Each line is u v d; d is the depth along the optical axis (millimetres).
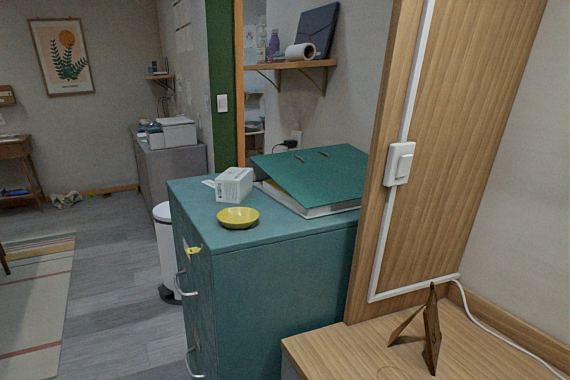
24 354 1788
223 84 2344
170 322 1957
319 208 705
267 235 638
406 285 757
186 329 1233
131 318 2009
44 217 3570
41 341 1870
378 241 665
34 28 3286
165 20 3244
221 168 2608
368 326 752
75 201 3926
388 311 778
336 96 1090
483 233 721
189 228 782
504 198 669
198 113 2703
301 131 1326
